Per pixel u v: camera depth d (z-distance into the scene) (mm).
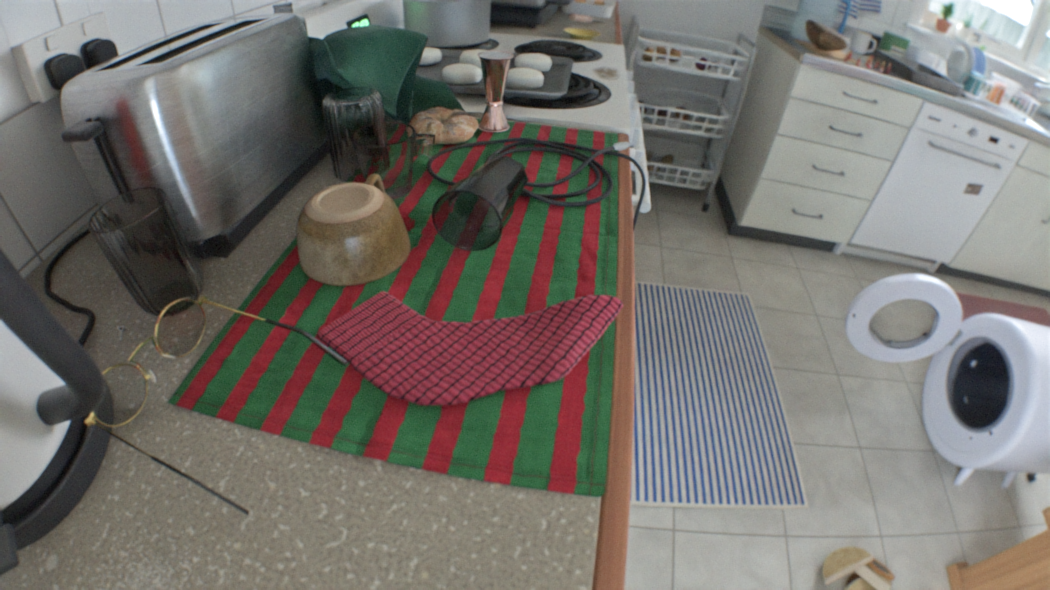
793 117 1526
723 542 1035
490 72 563
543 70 784
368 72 506
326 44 477
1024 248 1639
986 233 1647
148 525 220
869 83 1365
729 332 1574
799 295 1751
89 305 349
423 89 675
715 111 2128
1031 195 1455
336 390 307
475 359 329
